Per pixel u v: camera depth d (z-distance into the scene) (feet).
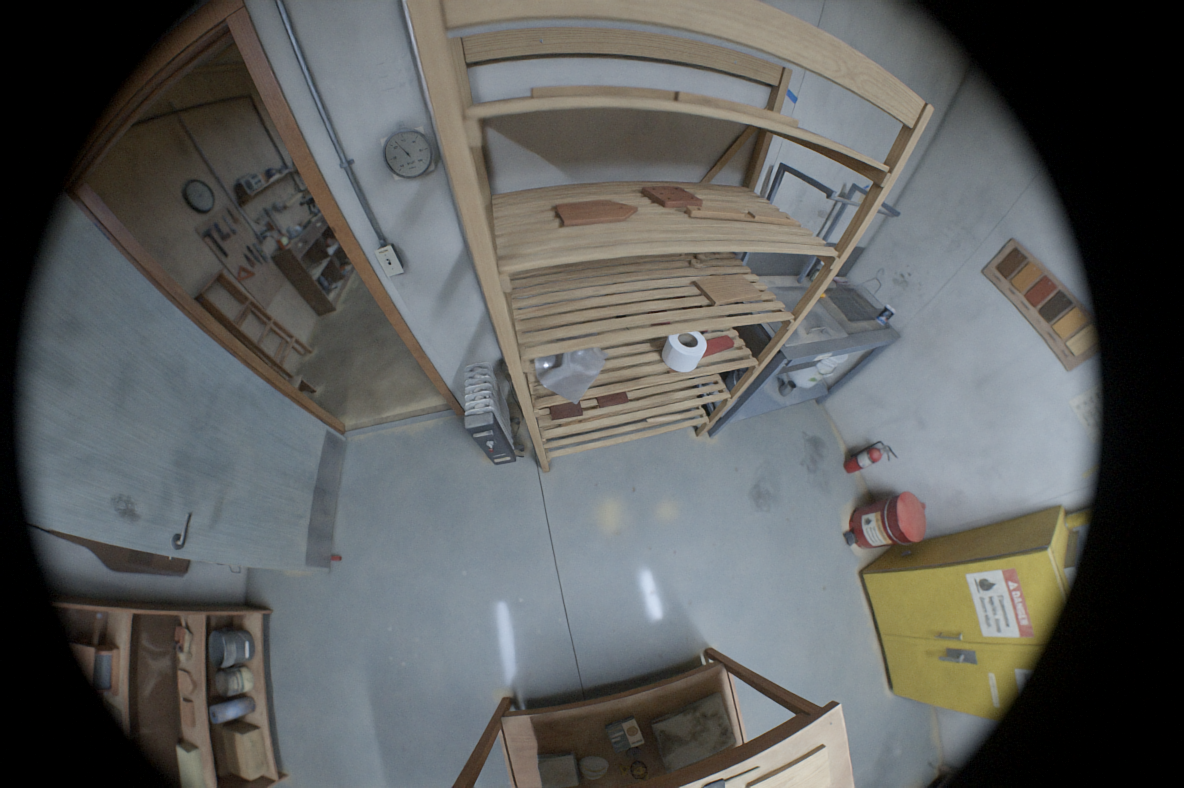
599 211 1.989
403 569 4.513
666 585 4.218
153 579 2.009
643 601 4.115
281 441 3.995
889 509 3.326
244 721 2.163
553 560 4.579
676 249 1.742
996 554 1.226
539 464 5.527
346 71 1.160
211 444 2.563
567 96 1.090
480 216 1.305
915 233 2.523
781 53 0.621
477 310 3.893
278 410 4.020
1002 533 1.369
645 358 3.542
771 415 5.757
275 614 3.795
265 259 6.008
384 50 1.130
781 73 1.419
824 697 2.617
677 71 1.609
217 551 2.262
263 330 5.922
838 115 1.710
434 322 3.887
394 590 4.300
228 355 2.986
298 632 3.673
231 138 3.706
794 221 2.012
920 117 0.628
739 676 2.516
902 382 3.540
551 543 4.740
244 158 4.412
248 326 5.572
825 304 3.960
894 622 2.590
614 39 1.325
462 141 0.958
